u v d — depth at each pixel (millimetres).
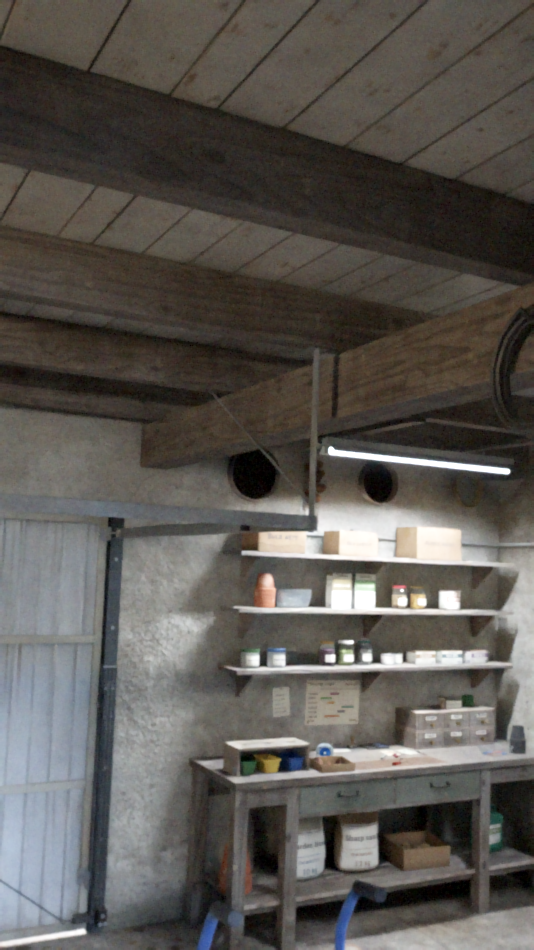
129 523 4613
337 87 1665
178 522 4740
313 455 2861
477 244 2049
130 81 1670
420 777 4682
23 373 4142
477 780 4857
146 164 1677
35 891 4331
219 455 4044
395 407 2705
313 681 5056
